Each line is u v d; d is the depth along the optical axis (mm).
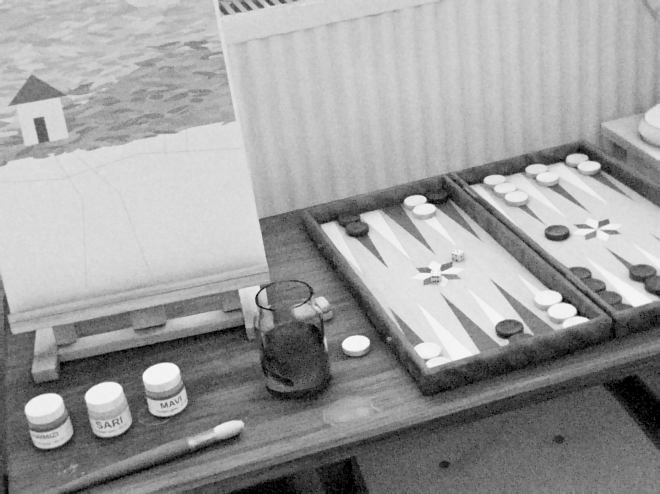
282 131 1537
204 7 1150
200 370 1177
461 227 1387
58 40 1137
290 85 1512
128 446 1070
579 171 1484
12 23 1126
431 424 1057
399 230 1402
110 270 1199
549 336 1097
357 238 1397
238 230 1210
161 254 1203
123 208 1186
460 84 1582
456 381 1082
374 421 1054
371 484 1400
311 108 1531
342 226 1432
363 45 1512
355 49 1517
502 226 1324
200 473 1018
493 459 1408
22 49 1133
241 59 1475
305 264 1365
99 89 1154
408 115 1585
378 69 1540
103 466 1047
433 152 1623
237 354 1196
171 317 1289
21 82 1141
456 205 1446
